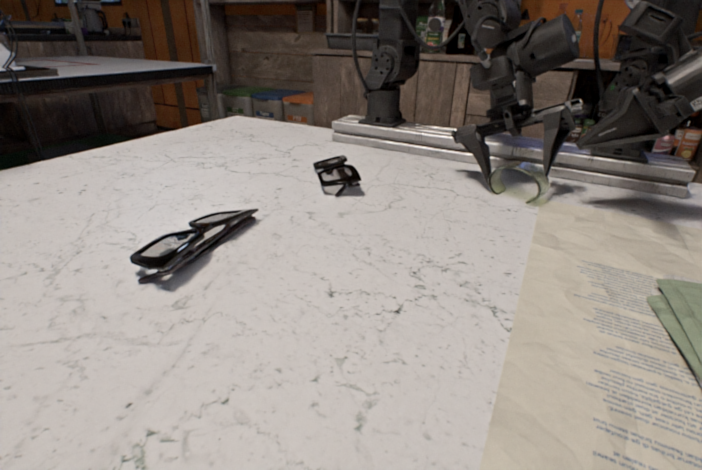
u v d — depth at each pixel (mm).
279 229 421
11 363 246
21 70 1454
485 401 228
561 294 324
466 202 499
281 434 207
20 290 315
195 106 3724
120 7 3704
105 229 413
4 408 217
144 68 1965
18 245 379
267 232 414
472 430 211
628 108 424
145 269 346
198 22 2888
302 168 609
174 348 261
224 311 297
